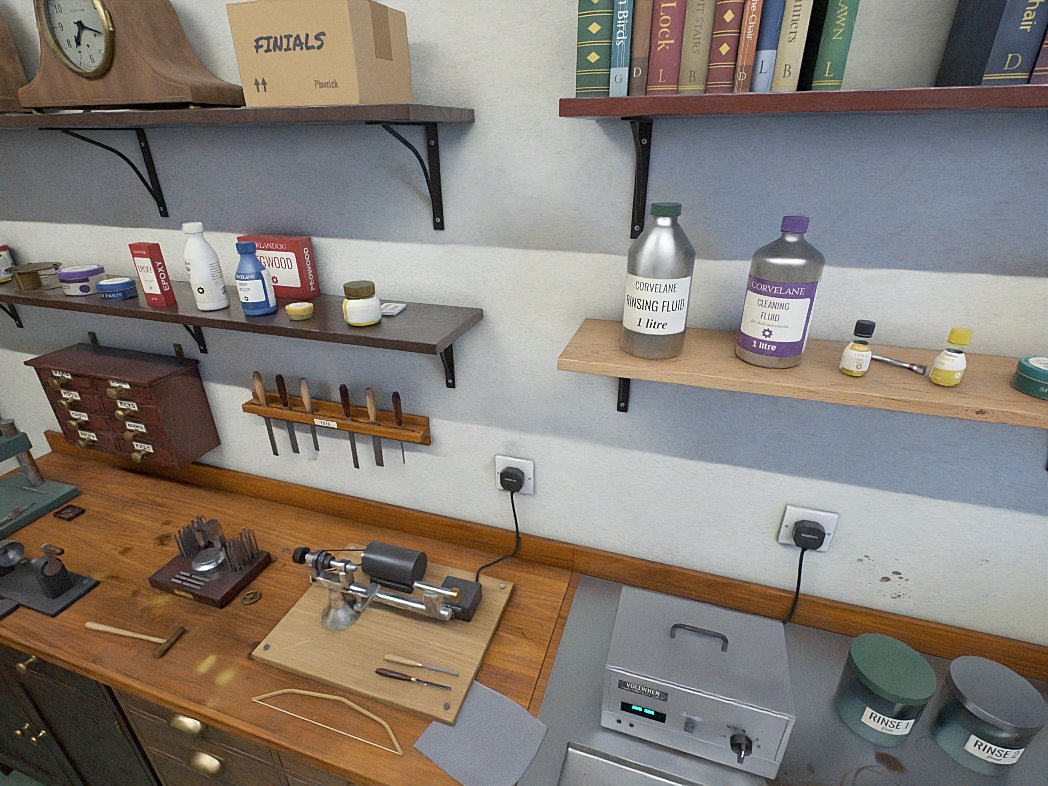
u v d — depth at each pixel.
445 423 1.167
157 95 0.854
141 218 1.197
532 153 0.873
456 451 1.191
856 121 0.723
